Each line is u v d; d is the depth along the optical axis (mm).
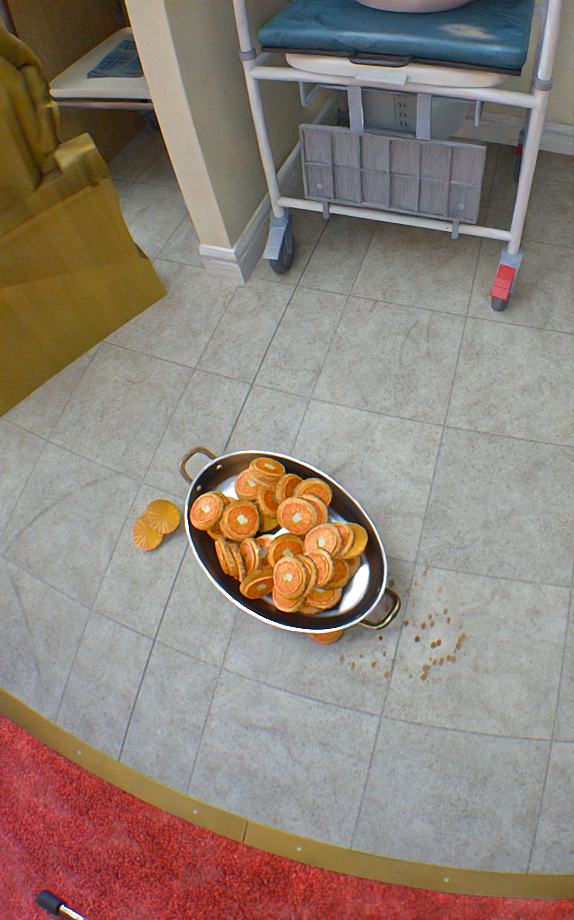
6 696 472
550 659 646
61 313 862
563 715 585
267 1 962
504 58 725
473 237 1235
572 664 640
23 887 225
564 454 883
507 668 637
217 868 372
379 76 772
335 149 932
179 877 344
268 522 754
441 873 408
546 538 780
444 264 1173
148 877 329
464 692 611
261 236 1146
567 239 1247
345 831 448
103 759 453
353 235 1220
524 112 1429
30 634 562
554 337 1053
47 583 630
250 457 809
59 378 903
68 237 806
